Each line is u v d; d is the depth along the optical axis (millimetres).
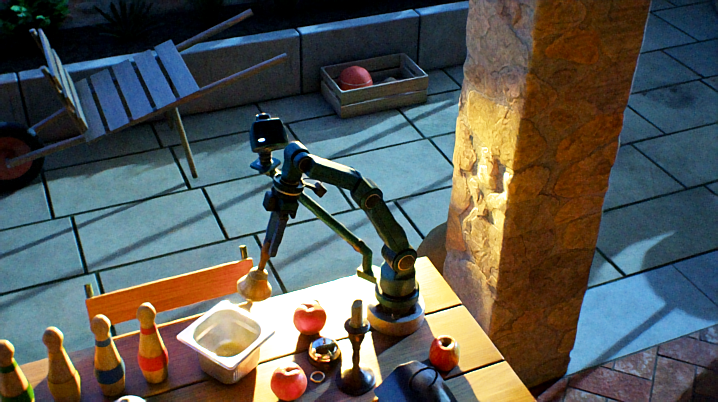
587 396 3022
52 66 3564
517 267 2664
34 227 3722
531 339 2891
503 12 2307
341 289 2310
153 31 4600
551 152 2457
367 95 4513
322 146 4312
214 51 4377
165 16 4759
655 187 4085
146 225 3754
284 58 3850
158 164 4144
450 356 2048
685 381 3091
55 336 1846
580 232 2691
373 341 2156
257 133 2078
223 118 4508
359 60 4734
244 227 3758
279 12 4840
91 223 3756
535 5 2154
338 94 4484
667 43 5381
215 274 2255
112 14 4676
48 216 3790
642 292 3474
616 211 3922
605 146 2527
